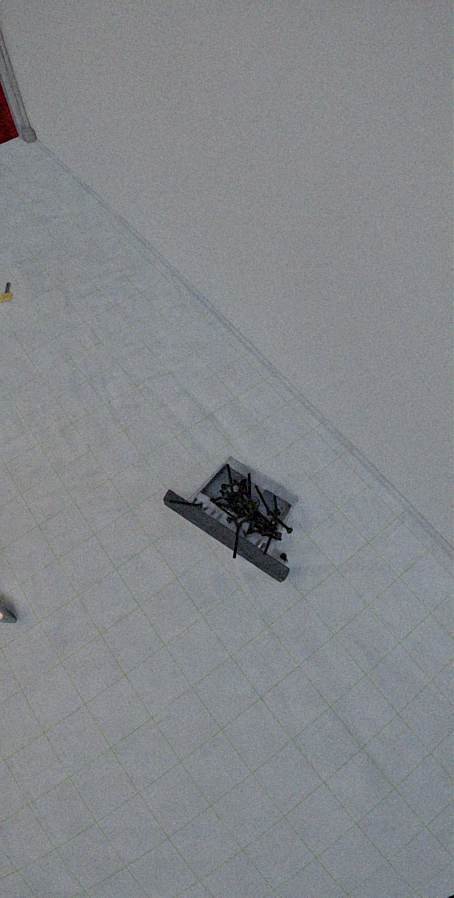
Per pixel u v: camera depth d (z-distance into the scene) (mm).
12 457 614
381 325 437
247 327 681
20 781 431
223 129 459
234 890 382
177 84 473
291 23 309
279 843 404
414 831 402
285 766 439
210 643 500
